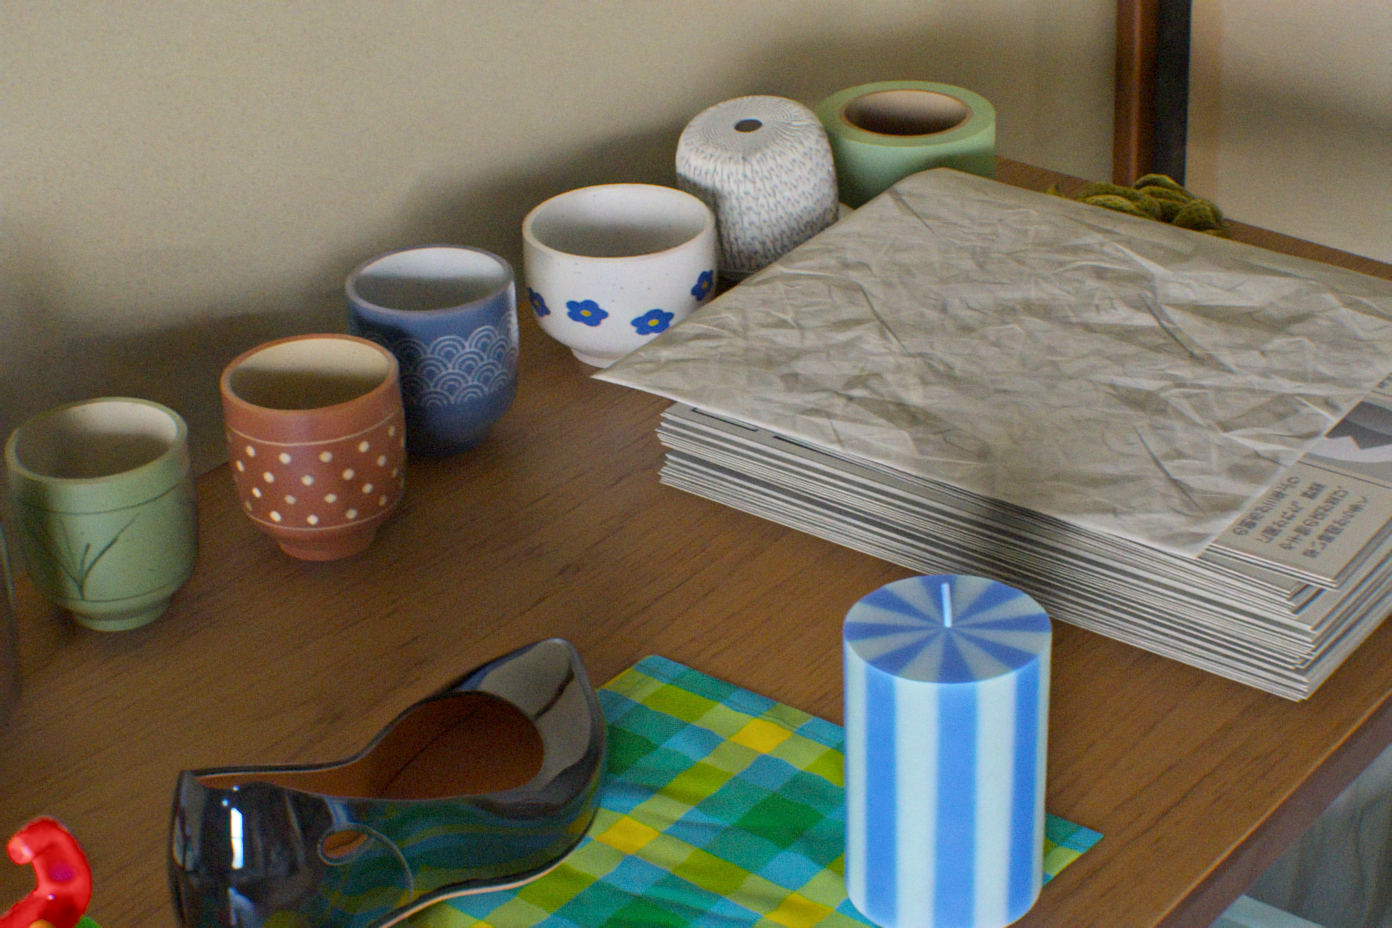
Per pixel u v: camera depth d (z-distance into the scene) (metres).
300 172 1.282
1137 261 1.247
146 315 1.232
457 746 1.017
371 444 1.119
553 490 1.194
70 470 1.125
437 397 1.193
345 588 1.130
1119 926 0.928
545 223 1.303
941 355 1.173
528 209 1.416
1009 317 1.202
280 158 1.270
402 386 1.192
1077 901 0.940
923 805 0.898
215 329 1.268
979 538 1.101
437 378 1.188
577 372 1.288
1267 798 0.987
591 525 1.168
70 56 1.156
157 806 1.003
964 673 0.880
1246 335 1.181
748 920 0.937
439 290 1.243
